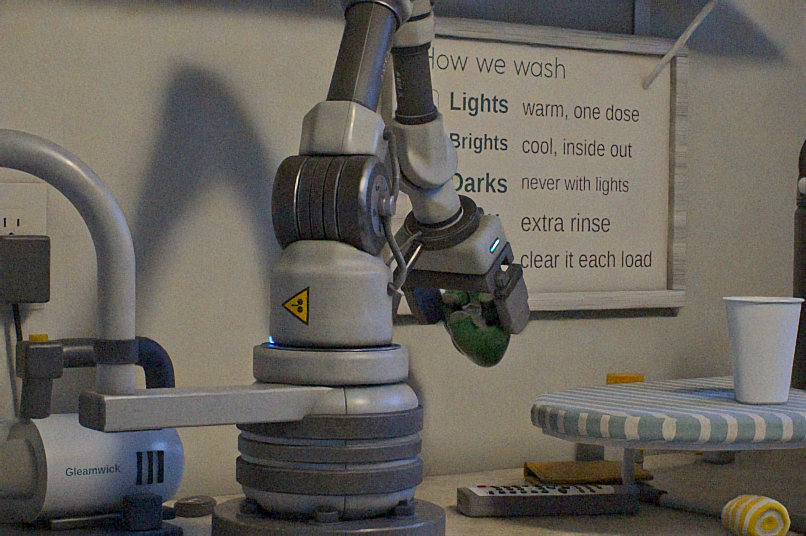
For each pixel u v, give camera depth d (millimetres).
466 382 1871
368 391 1278
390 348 1301
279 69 1724
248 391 1238
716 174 2082
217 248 1689
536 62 1902
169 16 1651
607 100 1964
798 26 2159
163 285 1656
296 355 1274
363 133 1321
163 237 1655
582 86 1942
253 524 1261
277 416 1250
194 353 1678
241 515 1289
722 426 1424
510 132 1884
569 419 1465
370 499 1273
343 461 1262
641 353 2019
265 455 1277
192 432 1679
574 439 1475
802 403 1526
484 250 1568
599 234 1963
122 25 1623
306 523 1267
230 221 1697
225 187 1692
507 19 1889
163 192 1653
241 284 1706
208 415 1221
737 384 1519
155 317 1652
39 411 1419
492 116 1869
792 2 2151
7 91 1559
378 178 1308
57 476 1396
